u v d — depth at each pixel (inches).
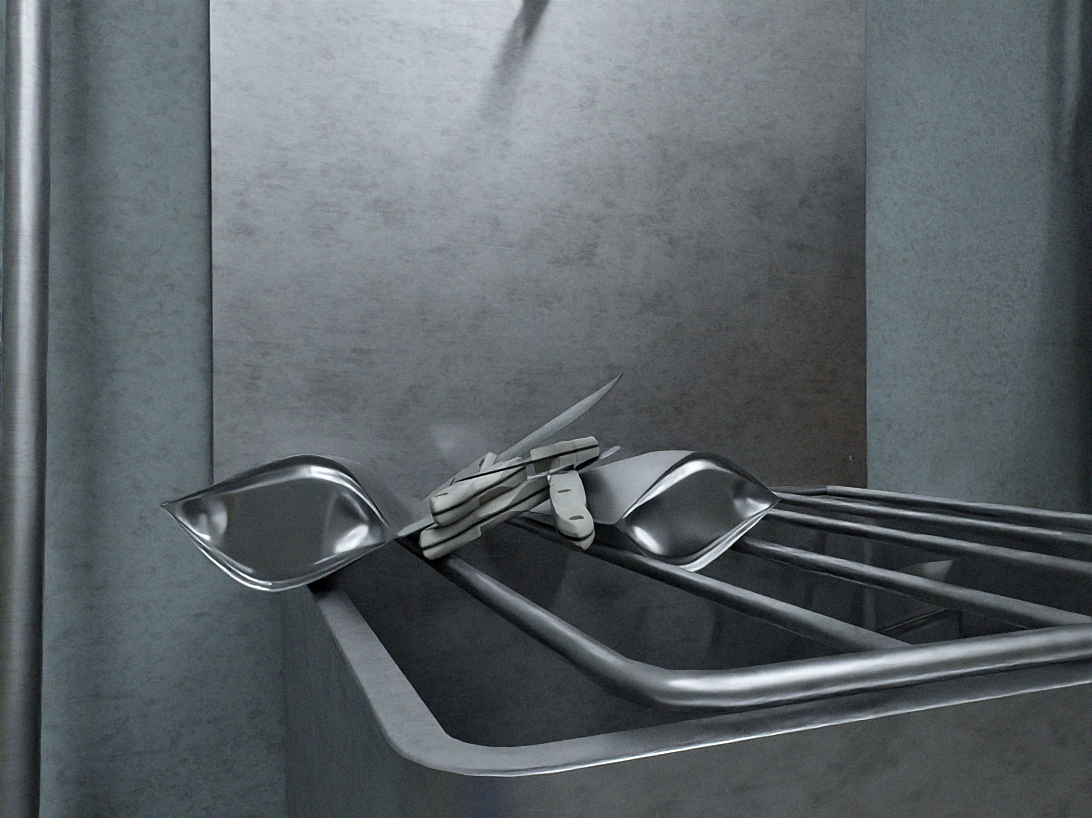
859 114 32.76
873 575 13.52
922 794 8.55
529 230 27.75
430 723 8.10
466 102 27.00
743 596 11.81
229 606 24.59
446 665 23.79
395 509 15.51
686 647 26.62
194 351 24.29
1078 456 37.43
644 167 29.33
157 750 23.89
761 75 31.12
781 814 7.92
